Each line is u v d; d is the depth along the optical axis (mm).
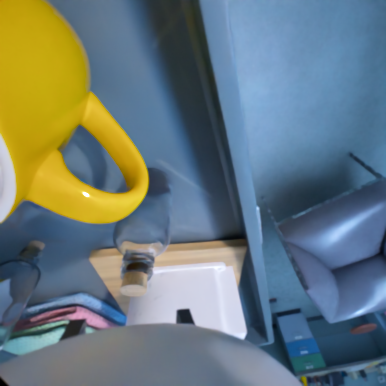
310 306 3181
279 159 1358
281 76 1034
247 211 170
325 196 1624
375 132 1290
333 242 1175
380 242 1236
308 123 1211
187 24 120
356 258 1290
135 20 117
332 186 1560
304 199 1624
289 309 3183
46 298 316
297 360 2720
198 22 110
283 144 1288
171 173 187
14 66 52
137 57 129
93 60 127
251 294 372
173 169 185
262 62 986
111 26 118
